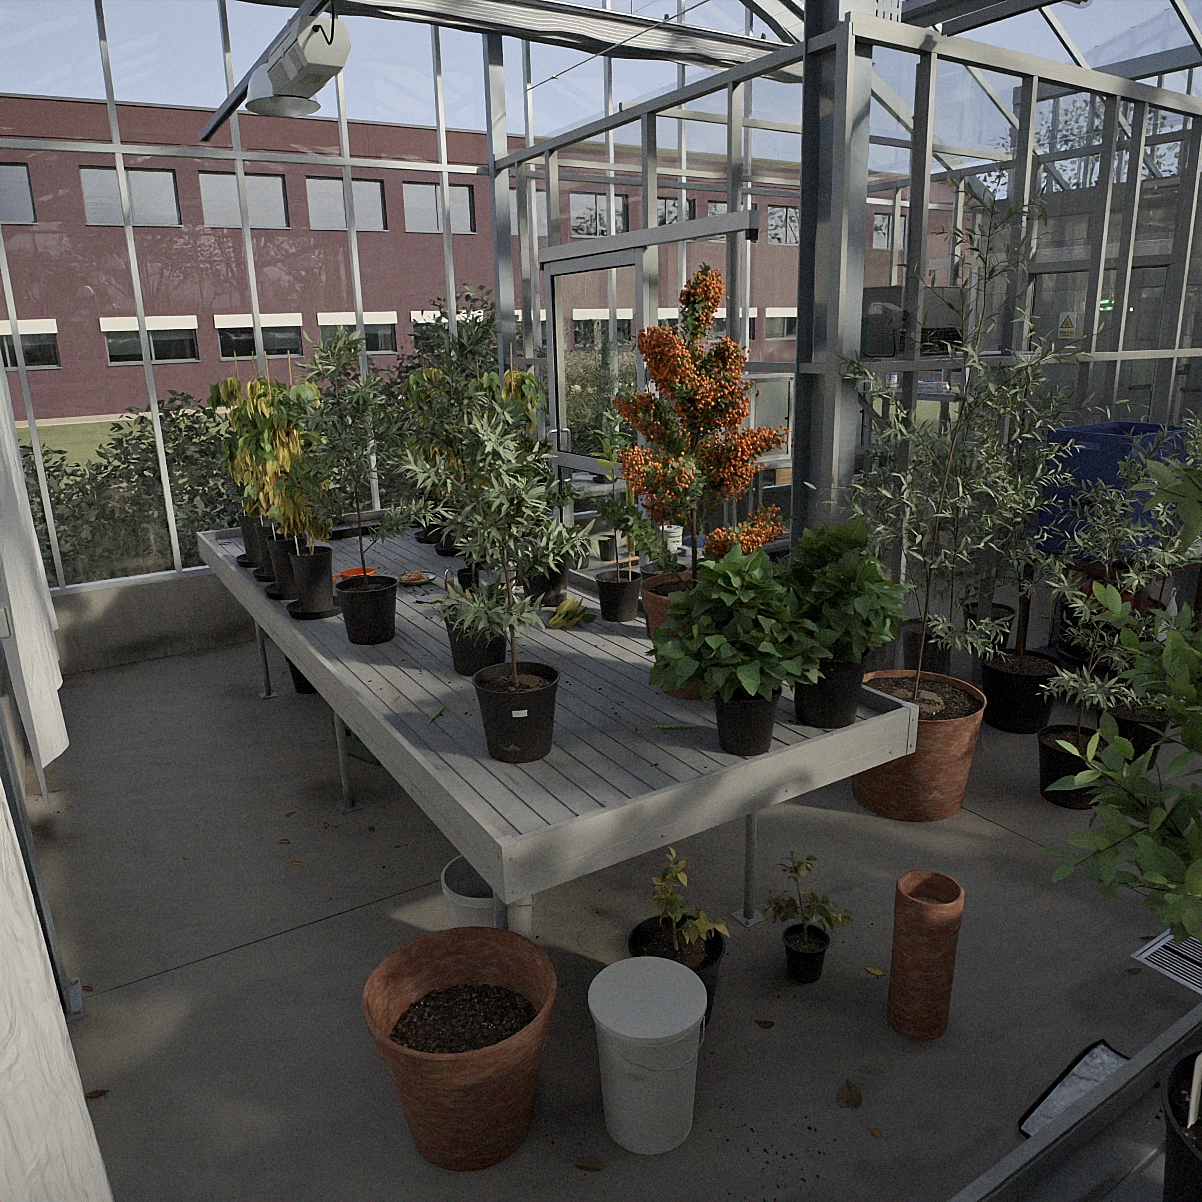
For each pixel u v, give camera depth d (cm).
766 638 201.8
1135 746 353.5
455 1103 182.3
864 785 335.0
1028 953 256.1
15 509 245.9
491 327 247.6
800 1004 239.8
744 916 275.7
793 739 222.5
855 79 326.0
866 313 390.0
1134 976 244.9
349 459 298.0
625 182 609.8
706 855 310.5
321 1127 204.9
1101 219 413.4
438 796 198.1
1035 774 359.0
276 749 399.9
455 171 548.2
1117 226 704.1
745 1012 237.6
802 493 381.3
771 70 353.7
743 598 198.0
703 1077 216.8
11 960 69.1
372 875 303.6
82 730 424.1
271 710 442.7
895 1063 218.9
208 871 307.6
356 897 291.7
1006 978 246.5
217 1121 206.7
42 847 324.0
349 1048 228.4
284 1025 236.6
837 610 214.4
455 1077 177.7
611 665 275.5
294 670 458.1
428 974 211.7
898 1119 202.9
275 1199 187.0
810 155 343.9
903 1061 219.5
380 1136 202.3
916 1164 191.4
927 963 219.1
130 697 463.2
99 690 473.6
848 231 340.4
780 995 243.4
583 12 530.3
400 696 255.8
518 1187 189.1
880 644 218.7
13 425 366.9
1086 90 389.3
